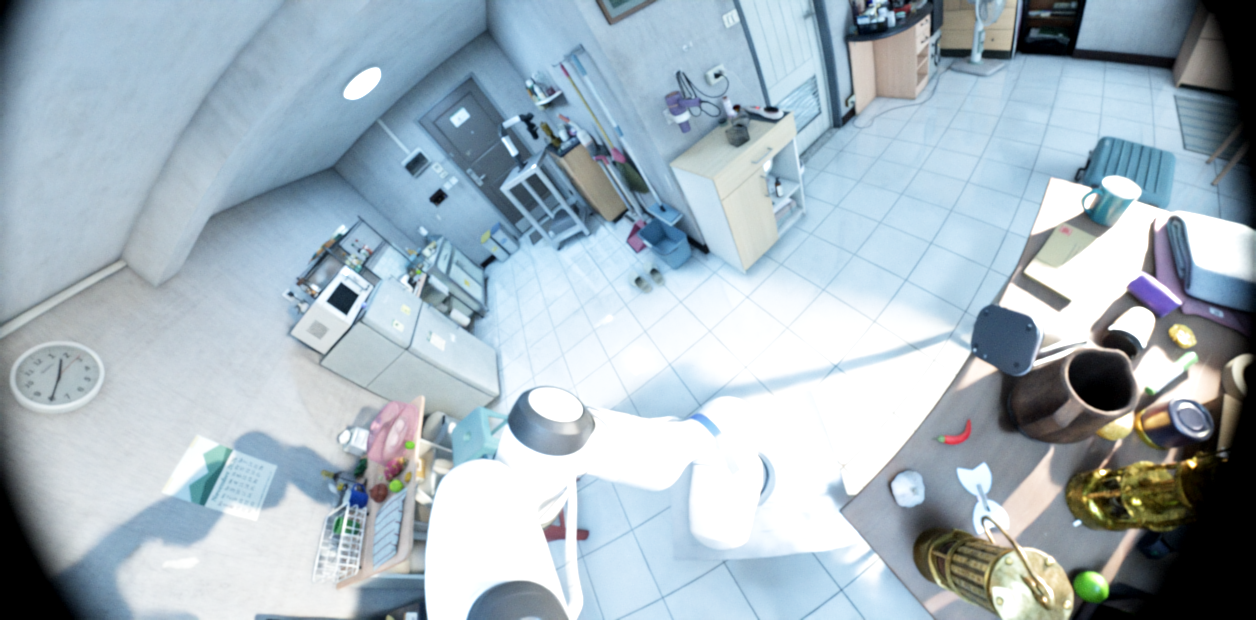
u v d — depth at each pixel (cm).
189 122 56.8
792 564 65.0
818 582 57.1
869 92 191.8
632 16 111.0
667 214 187.5
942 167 124.3
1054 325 26.9
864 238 132.6
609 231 280.2
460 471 22.9
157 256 63.3
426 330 175.4
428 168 310.3
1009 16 108.6
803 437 58.5
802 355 115.8
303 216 186.9
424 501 96.7
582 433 29.6
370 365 146.5
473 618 9.4
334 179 253.8
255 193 144.2
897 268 111.8
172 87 42.4
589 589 86.7
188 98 50.5
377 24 117.6
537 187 375.9
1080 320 23.7
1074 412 14.4
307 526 73.0
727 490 34.5
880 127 174.3
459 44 253.5
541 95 231.7
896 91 178.6
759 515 51.5
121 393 38.8
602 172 254.8
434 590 12.5
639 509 105.1
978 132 118.7
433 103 281.7
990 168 103.1
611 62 117.5
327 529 78.9
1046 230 34.8
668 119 139.8
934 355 80.9
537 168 244.3
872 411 84.1
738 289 160.3
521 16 159.5
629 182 212.3
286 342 121.3
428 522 109.1
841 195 159.5
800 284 139.6
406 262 288.9
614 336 186.7
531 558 15.8
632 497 110.4
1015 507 18.5
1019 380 25.3
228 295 100.7
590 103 180.6
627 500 110.3
